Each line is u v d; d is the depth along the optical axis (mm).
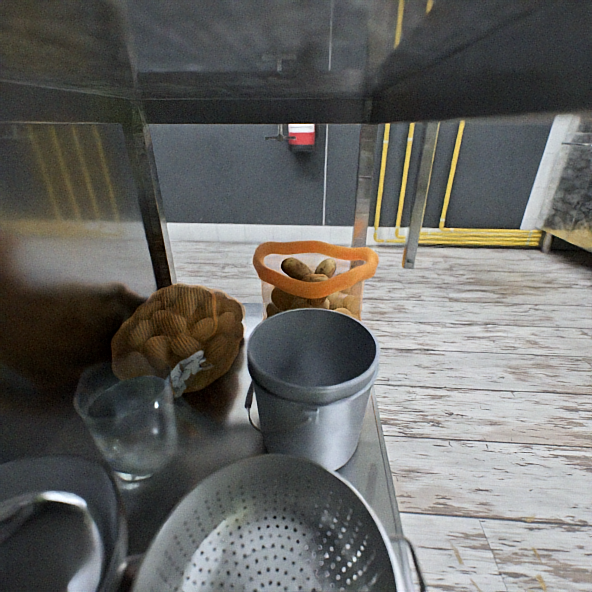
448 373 1075
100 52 309
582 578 588
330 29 234
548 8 178
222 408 701
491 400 969
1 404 521
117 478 562
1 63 364
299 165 2040
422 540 642
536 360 1135
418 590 573
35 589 403
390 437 854
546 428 880
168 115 856
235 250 2131
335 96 768
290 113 834
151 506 521
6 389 529
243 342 915
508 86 214
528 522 671
